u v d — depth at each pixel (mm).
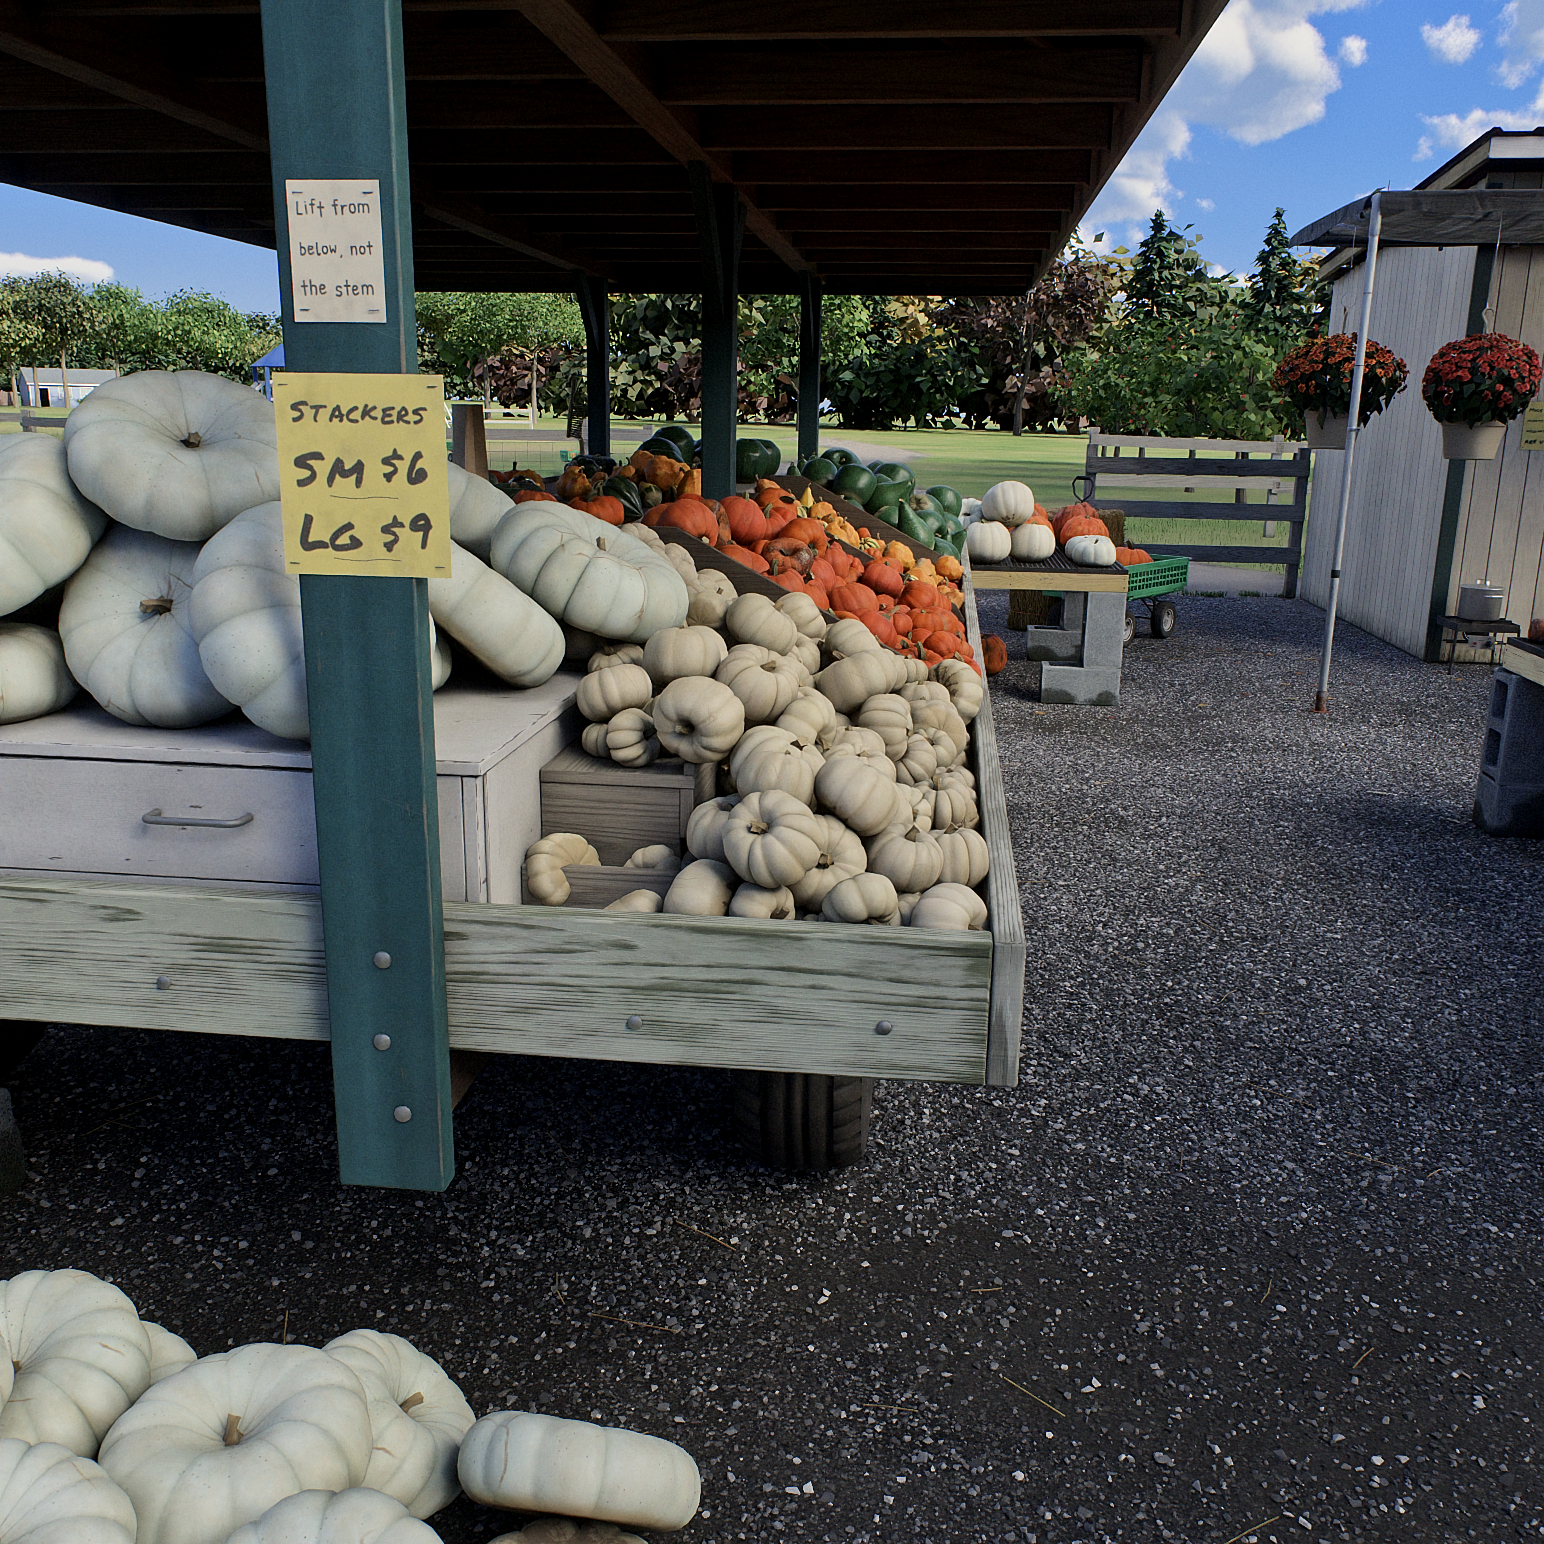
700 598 2364
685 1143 2847
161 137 3379
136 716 1780
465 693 2063
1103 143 3143
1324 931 4099
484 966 1689
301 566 1546
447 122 3295
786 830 1650
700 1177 2725
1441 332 8680
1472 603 8303
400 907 1635
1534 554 8506
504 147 3766
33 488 1716
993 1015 1630
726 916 1706
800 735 2003
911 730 2272
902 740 2250
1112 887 4444
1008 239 5058
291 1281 2379
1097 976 3735
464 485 2259
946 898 1680
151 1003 1755
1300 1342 2266
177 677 1747
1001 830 2041
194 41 2841
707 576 2665
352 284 1466
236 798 1714
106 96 2888
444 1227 2544
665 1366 2184
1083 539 7421
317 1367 1687
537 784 1935
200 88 2945
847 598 3120
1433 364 6612
